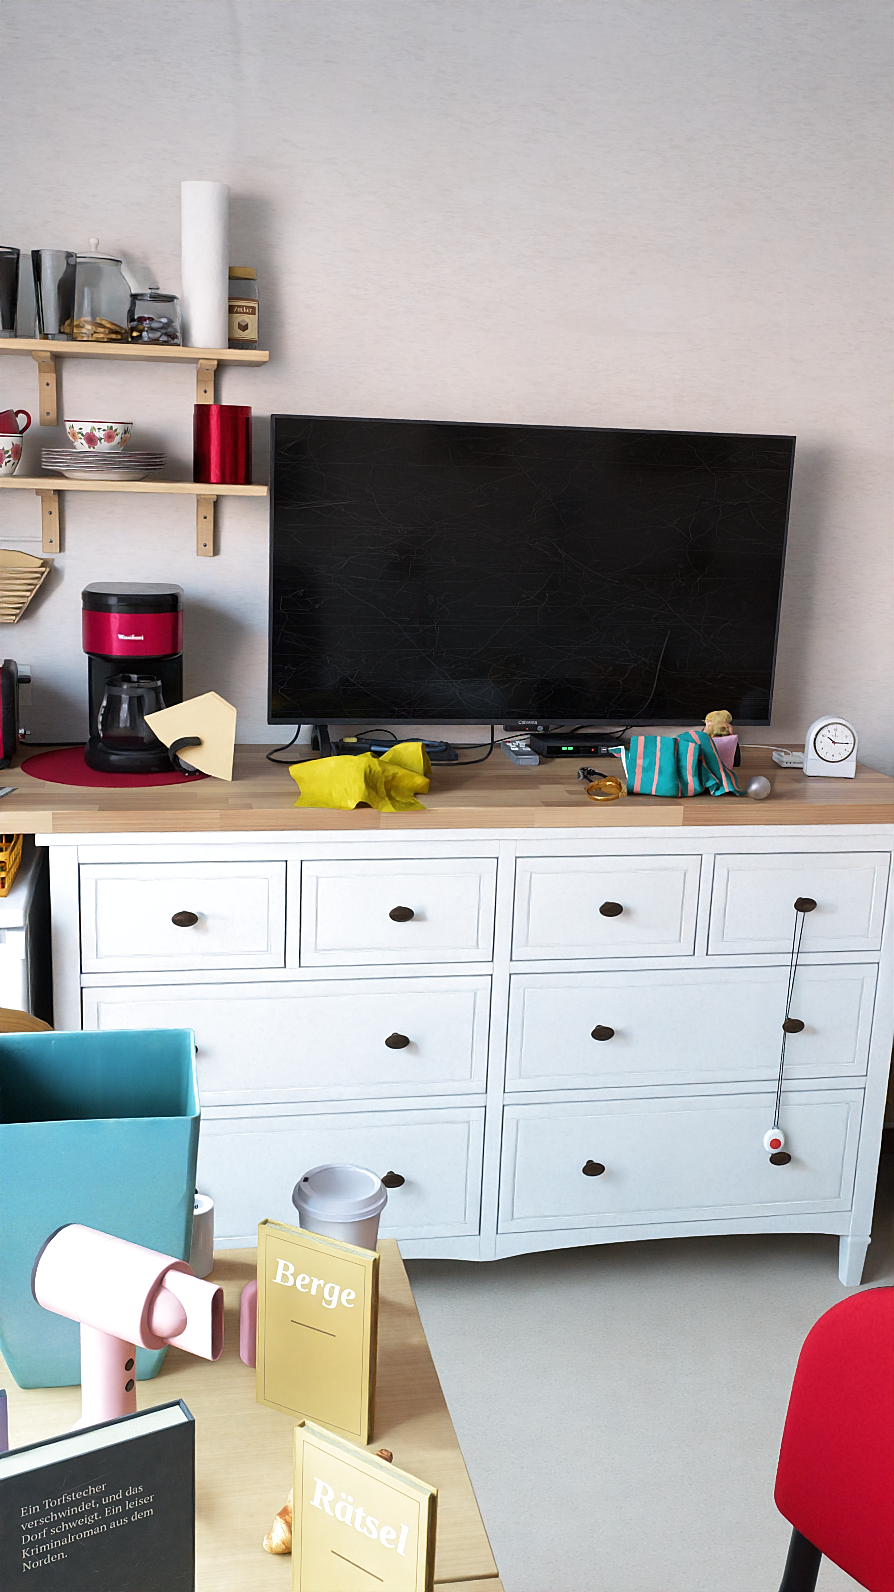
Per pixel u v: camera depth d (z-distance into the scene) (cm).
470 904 257.4
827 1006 275.5
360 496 276.8
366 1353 125.8
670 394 298.4
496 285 287.0
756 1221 283.7
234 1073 256.5
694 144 287.9
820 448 307.0
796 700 319.1
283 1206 264.1
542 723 293.7
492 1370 260.9
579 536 286.4
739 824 262.6
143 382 279.0
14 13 260.7
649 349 295.5
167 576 288.2
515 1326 274.3
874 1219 318.3
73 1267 111.9
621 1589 211.6
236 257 277.0
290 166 275.0
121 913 246.1
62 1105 143.5
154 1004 250.9
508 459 280.3
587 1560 216.9
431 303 285.5
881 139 294.4
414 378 288.2
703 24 283.0
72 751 283.6
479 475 280.0
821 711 320.8
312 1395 129.5
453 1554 115.5
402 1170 266.9
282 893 250.5
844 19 287.7
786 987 272.9
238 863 247.8
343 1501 100.8
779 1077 276.0
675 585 292.3
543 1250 276.4
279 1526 114.8
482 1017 262.8
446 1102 265.4
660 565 290.8
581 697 294.1
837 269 298.9
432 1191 269.0
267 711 283.8
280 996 255.0
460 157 280.3
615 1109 272.1
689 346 296.9
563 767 287.6
